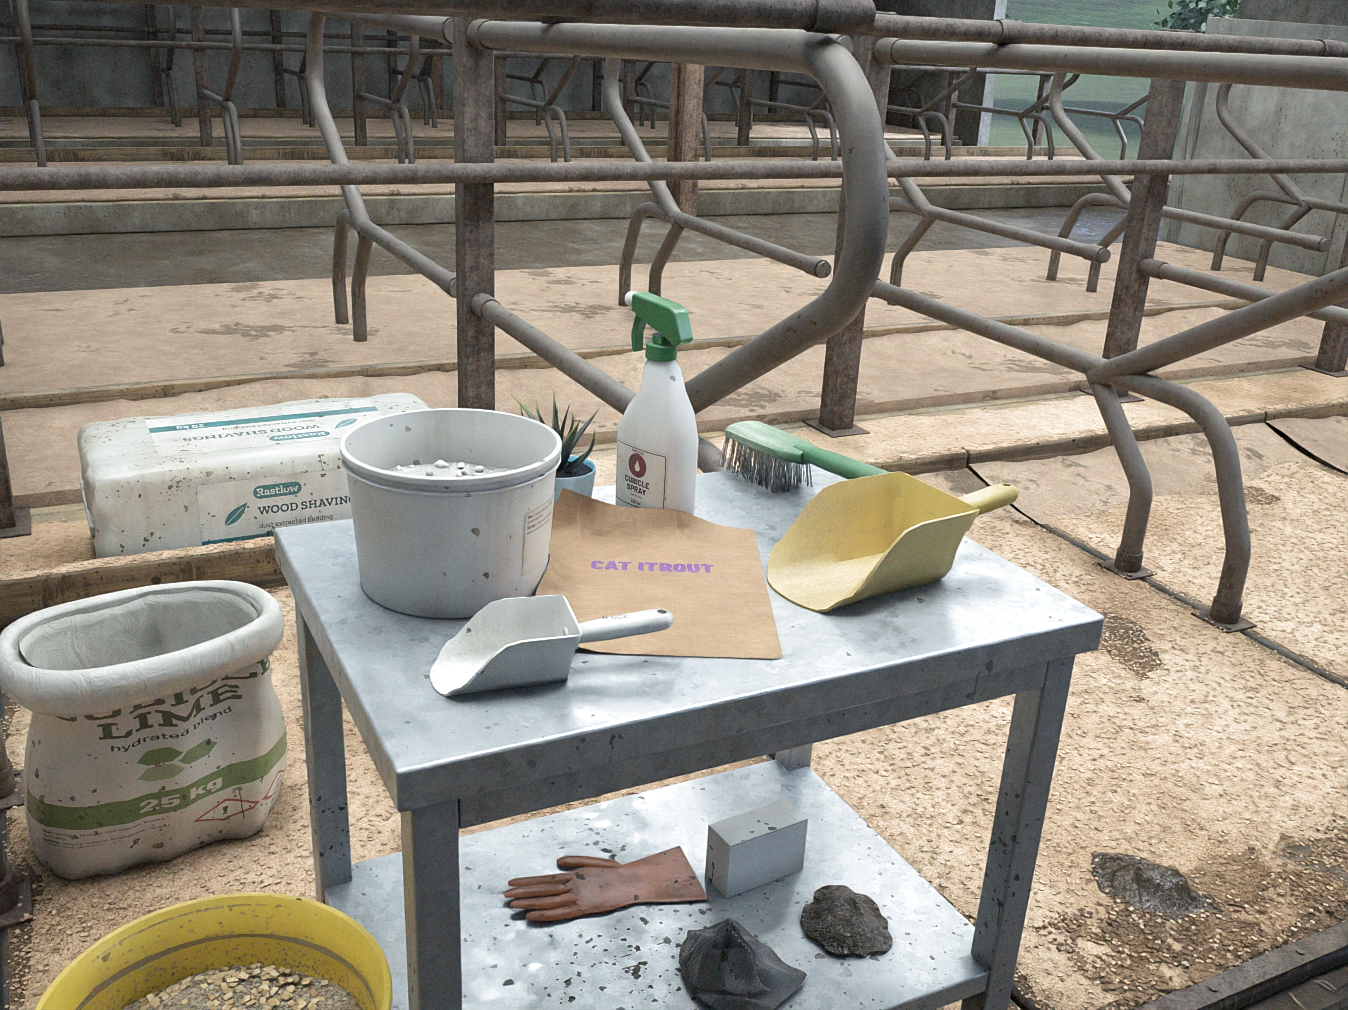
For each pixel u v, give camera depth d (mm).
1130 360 2776
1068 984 1626
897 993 1408
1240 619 2671
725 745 1130
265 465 2603
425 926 1050
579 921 1494
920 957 1464
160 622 1828
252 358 4200
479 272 3180
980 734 2194
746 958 1390
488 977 1400
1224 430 2598
